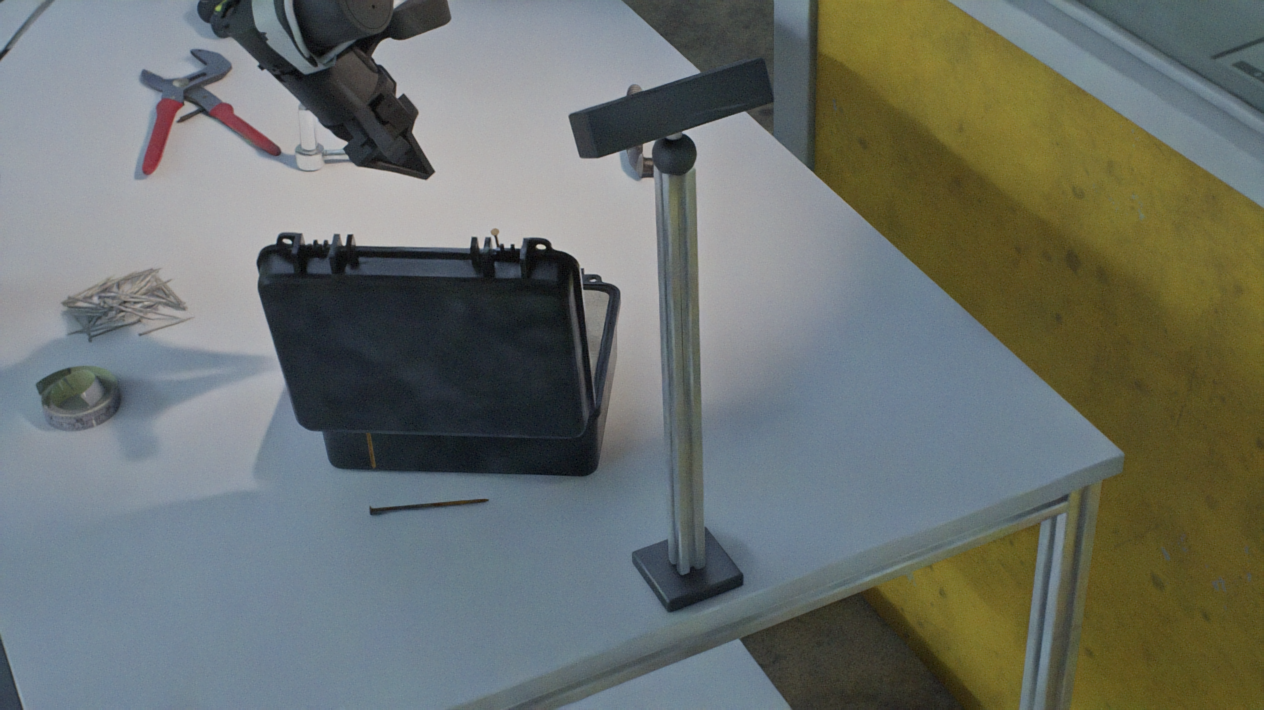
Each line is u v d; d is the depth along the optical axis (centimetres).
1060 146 188.8
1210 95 168.8
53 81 199.4
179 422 152.5
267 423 152.1
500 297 126.5
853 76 220.8
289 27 128.1
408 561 138.6
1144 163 177.8
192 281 168.6
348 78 135.6
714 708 216.0
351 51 136.0
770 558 137.8
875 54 215.0
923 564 143.6
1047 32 181.9
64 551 140.5
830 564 137.2
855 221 173.5
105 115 193.3
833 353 157.5
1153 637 201.0
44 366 159.0
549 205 177.1
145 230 175.6
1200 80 170.1
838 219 173.8
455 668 129.8
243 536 141.3
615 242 171.8
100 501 144.9
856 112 222.8
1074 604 155.6
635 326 161.3
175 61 202.3
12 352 160.8
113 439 151.0
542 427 136.4
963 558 233.0
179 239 174.2
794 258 168.9
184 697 128.4
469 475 146.2
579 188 179.4
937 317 161.1
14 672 130.7
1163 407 186.9
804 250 169.9
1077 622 157.0
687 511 131.8
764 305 163.3
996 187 201.3
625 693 218.2
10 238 175.1
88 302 164.0
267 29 129.9
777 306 163.1
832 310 162.4
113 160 186.0
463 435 137.9
